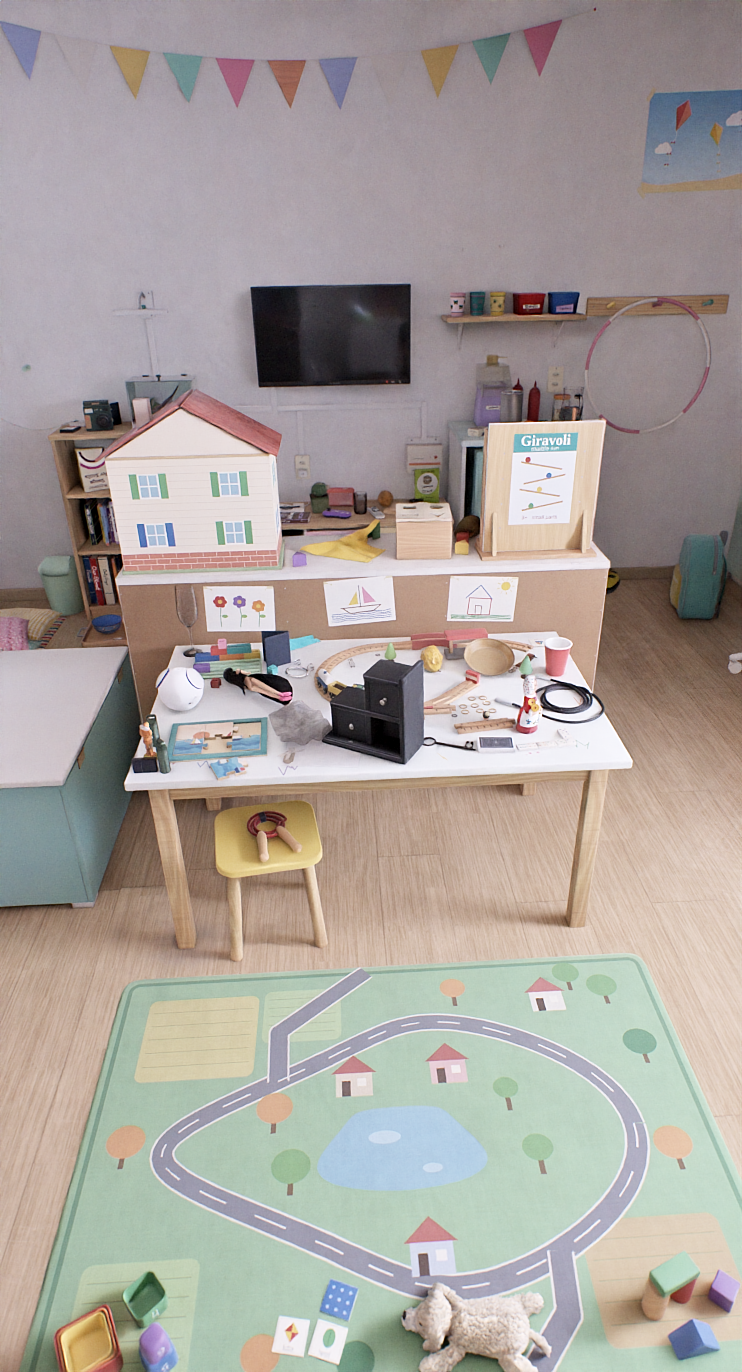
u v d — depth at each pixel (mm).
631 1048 1924
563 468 2442
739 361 4040
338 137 3495
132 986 2107
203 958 2192
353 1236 1569
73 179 3515
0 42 3276
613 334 3945
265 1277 1509
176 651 2508
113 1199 1637
